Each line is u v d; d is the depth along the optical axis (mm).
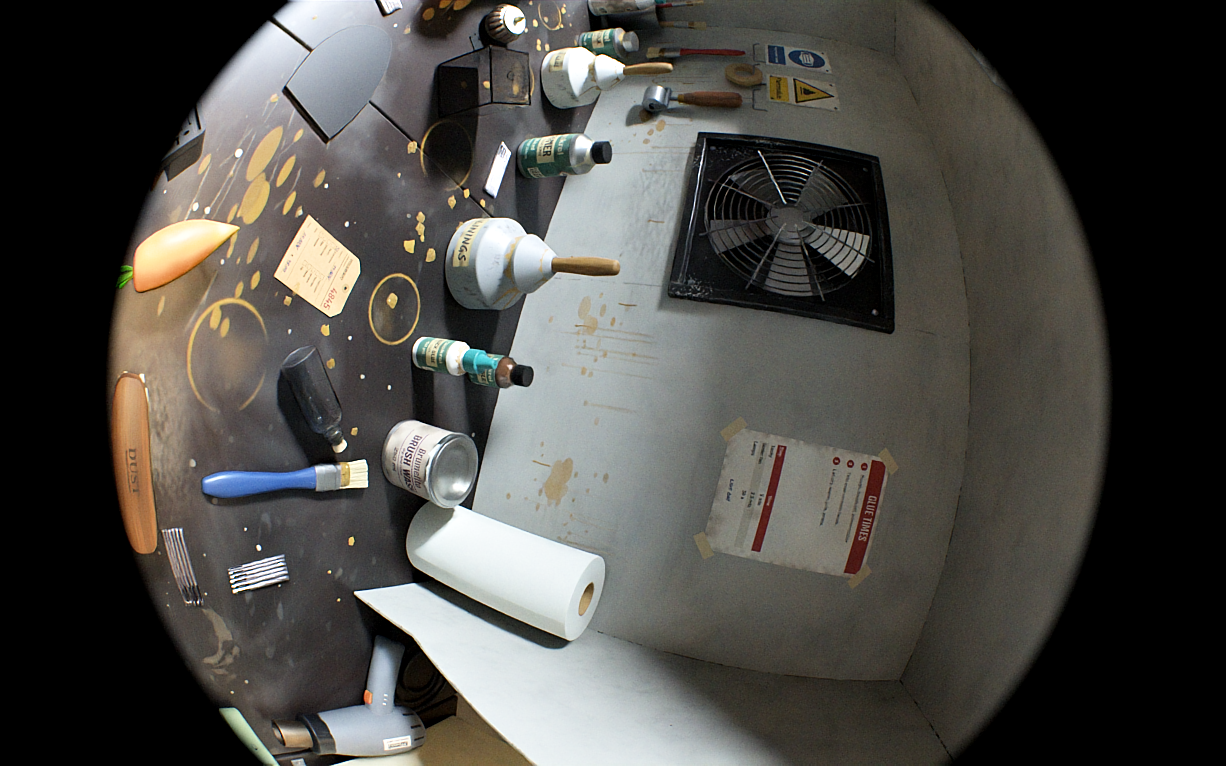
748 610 451
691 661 446
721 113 608
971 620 248
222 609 203
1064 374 175
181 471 182
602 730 268
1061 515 148
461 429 552
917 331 447
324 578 343
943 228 450
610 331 583
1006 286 296
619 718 293
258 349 259
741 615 452
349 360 363
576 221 643
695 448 515
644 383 553
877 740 217
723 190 613
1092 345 123
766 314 520
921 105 468
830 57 567
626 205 621
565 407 581
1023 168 191
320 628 327
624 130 661
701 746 253
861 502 434
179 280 162
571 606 399
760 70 576
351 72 244
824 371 482
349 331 357
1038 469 207
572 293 615
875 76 526
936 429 416
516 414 602
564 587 401
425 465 397
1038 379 227
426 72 335
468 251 449
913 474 417
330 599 348
